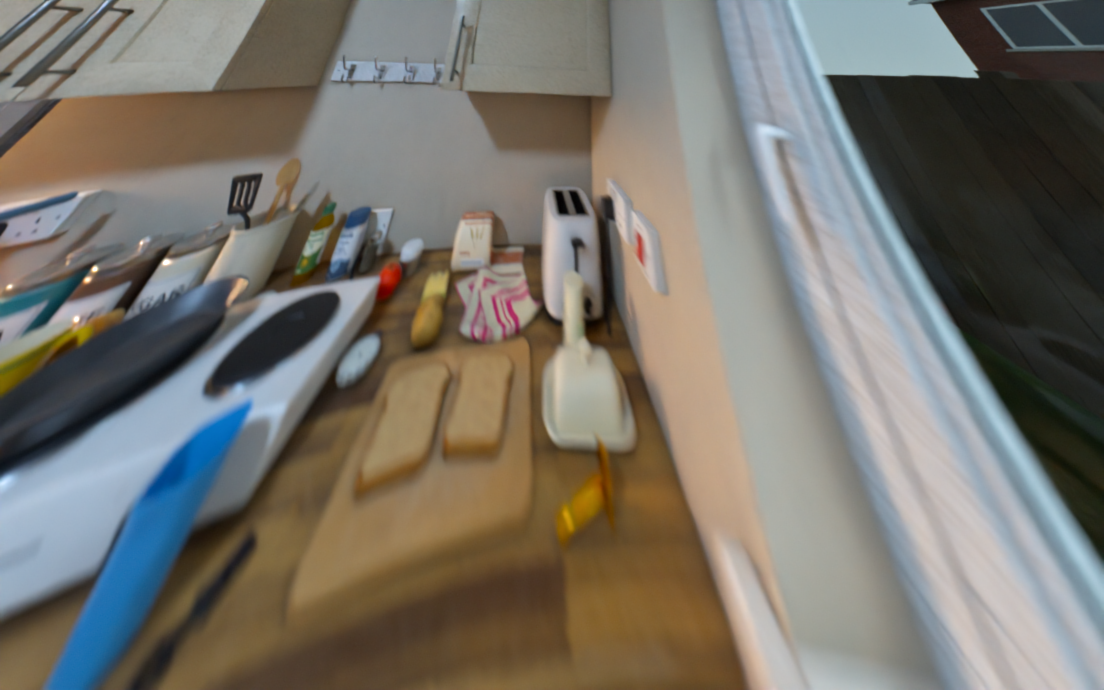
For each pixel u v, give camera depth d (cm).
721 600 41.3
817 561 34.4
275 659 38.7
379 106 102.9
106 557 44.0
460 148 100.7
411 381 54.0
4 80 72.4
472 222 84.7
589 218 74.7
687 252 43.7
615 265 73.9
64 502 47.0
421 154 98.7
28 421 54.1
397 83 106.4
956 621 32.3
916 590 34.3
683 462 46.7
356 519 43.5
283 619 40.2
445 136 101.5
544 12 91.8
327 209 85.3
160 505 41.3
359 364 57.8
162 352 54.6
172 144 94.8
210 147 95.0
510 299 70.6
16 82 68.9
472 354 58.7
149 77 73.8
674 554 42.8
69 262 80.3
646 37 62.1
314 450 50.3
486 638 38.1
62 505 46.9
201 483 42.5
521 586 40.2
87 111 96.9
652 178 55.3
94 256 81.7
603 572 41.2
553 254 70.0
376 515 43.5
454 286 75.7
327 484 47.2
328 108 101.2
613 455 48.7
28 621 44.7
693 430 43.9
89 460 49.0
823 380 38.3
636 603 40.1
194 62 75.6
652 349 54.5
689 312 43.5
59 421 50.9
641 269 58.9
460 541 42.0
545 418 50.1
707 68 51.0
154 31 78.1
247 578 42.7
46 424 50.5
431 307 63.5
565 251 69.6
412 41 112.9
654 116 55.8
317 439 51.3
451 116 104.2
